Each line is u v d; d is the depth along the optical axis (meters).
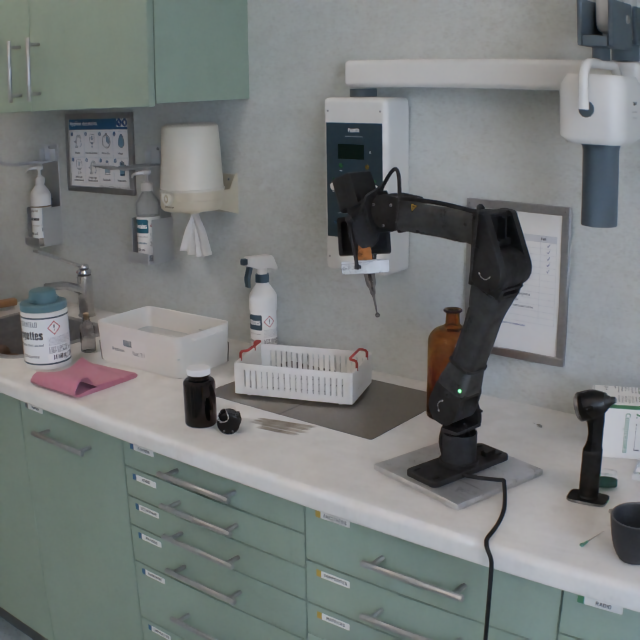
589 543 1.302
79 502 2.059
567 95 1.435
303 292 2.235
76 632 2.219
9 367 2.208
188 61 2.040
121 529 1.970
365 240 1.618
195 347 2.117
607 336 1.747
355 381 1.910
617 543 1.229
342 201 1.630
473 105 1.833
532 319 1.842
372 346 2.132
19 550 2.316
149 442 1.785
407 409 1.883
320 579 1.600
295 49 2.096
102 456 1.955
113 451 1.924
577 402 1.395
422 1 1.853
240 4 2.140
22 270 3.027
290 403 1.933
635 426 1.572
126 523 1.952
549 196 1.768
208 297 2.454
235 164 2.293
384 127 1.875
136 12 1.941
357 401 1.937
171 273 2.531
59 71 2.159
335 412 1.875
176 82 2.023
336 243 2.017
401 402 1.925
